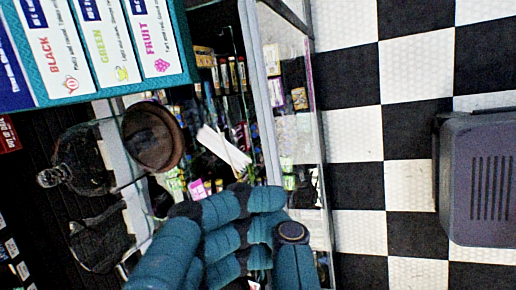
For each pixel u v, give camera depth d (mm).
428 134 1202
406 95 1183
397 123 1230
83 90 356
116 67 368
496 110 998
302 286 174
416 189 1293
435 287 1414
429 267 1391
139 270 146
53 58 337
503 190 928
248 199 230
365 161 1332
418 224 1341
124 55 370
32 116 1538
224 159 470
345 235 1494
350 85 1246
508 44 1018
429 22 1077
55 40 335
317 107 1154
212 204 213
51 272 1571
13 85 325
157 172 515
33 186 1516
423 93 1160
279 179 450
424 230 1341
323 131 1343
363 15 1144
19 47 321
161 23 383
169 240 167
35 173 1532
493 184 931
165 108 475
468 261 1317
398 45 1136
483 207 965
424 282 1426
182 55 403
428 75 1133
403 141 1246
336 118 1313
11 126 1310
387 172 1313
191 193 487
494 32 1021
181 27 401
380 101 1225
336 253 1549
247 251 259
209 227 206
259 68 403
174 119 472
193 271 193
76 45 345
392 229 1394
